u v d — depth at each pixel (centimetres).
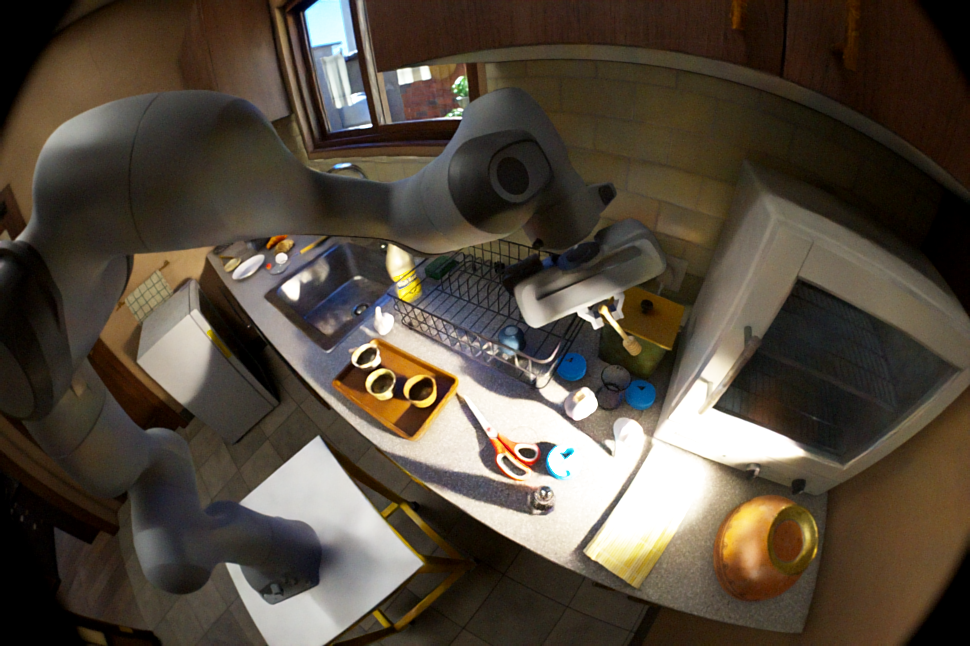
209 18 45.1
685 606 27.6
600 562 35.6
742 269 29.2
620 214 62.1
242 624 62.0
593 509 43.2
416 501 121.7
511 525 42.7
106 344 84.7
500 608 85.2
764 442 34.4
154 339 89.2
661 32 16.7
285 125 108.4
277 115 95.2
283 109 96.1
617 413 55.9
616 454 48.7
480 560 101.4
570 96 50.5
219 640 49.6
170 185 9.1
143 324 100.0
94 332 9.4
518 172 23.1
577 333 68.8
